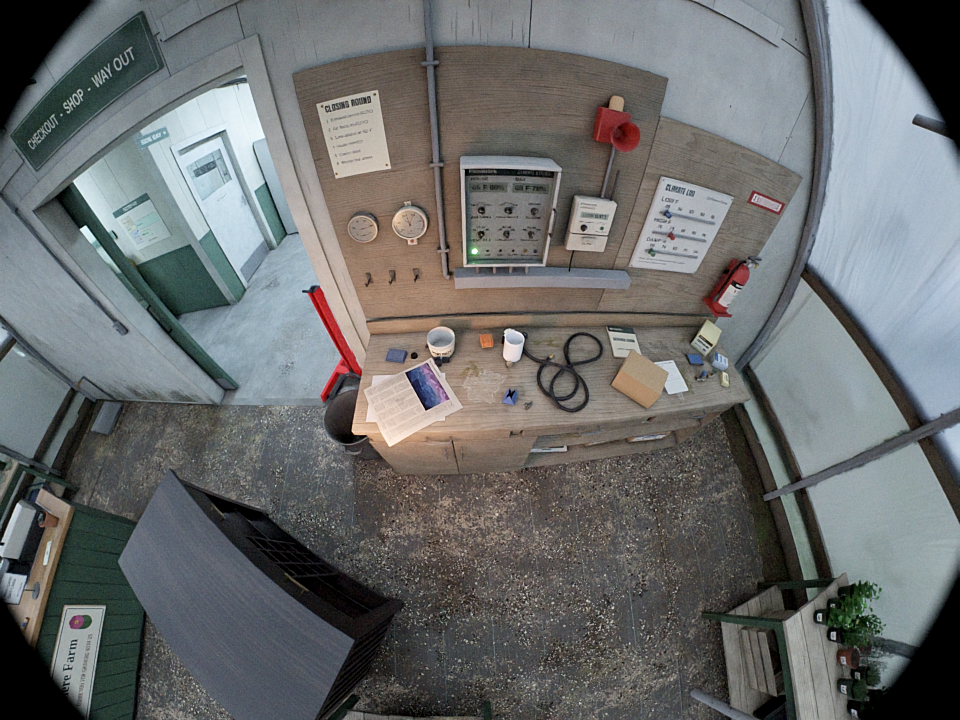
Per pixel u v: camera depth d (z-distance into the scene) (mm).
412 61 561
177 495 881
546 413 1234
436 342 1465
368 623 882
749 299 1398
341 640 657
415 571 1526
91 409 1990
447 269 1230
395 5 422
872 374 701
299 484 1824
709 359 1407
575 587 1443
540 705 979
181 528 795
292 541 1490
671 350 1444
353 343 1599
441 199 943
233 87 2037
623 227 1059
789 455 1433
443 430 1191
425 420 1214
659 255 1151
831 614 485
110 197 1441
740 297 1388
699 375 1318
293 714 450
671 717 786
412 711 955
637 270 1244
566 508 1765
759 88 485
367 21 449
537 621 1327
